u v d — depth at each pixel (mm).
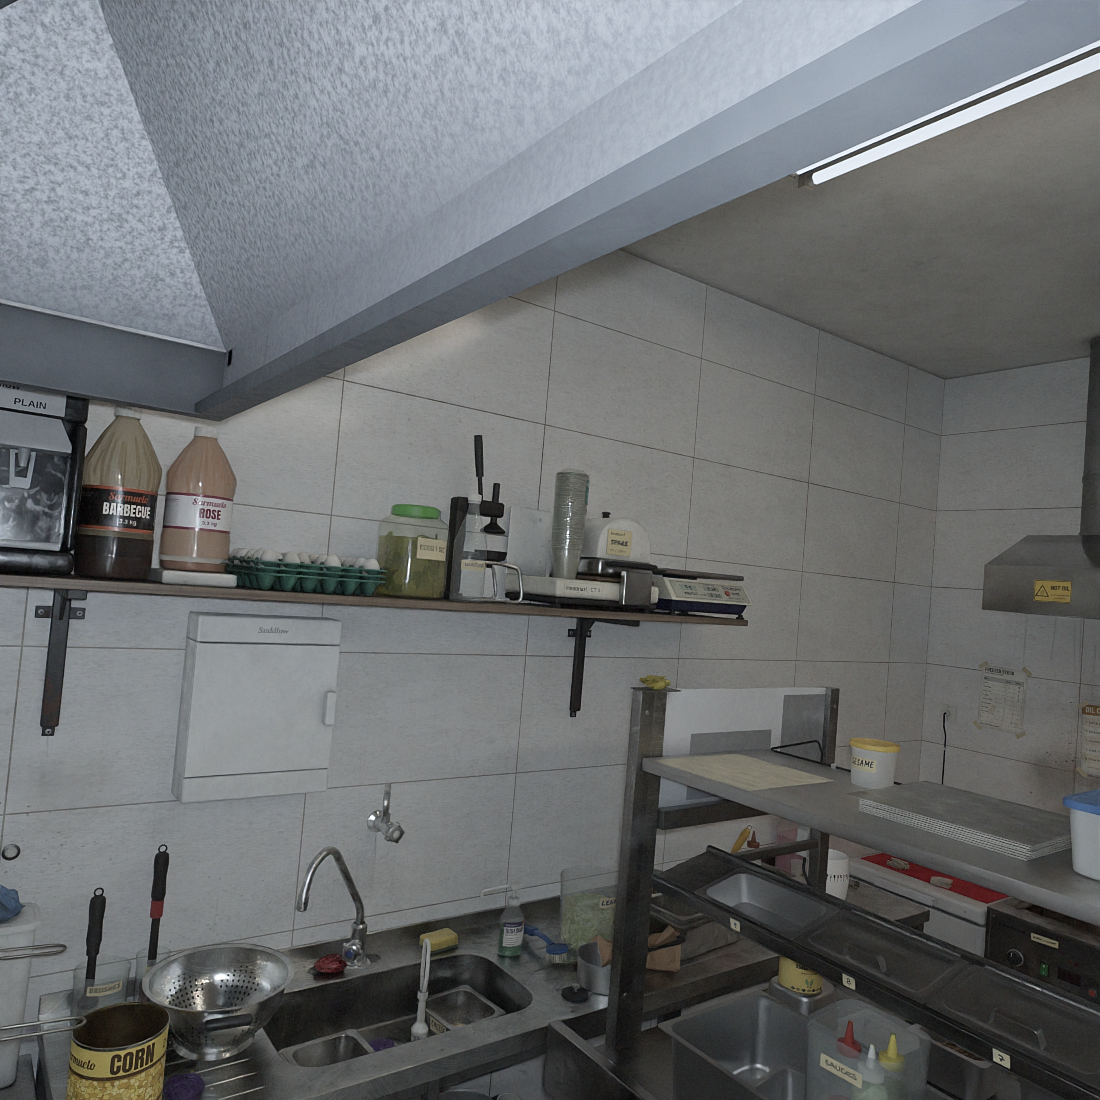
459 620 2373
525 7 612
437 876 2346
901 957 1518
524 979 2111
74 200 1234
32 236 1229
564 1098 1722
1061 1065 1216
